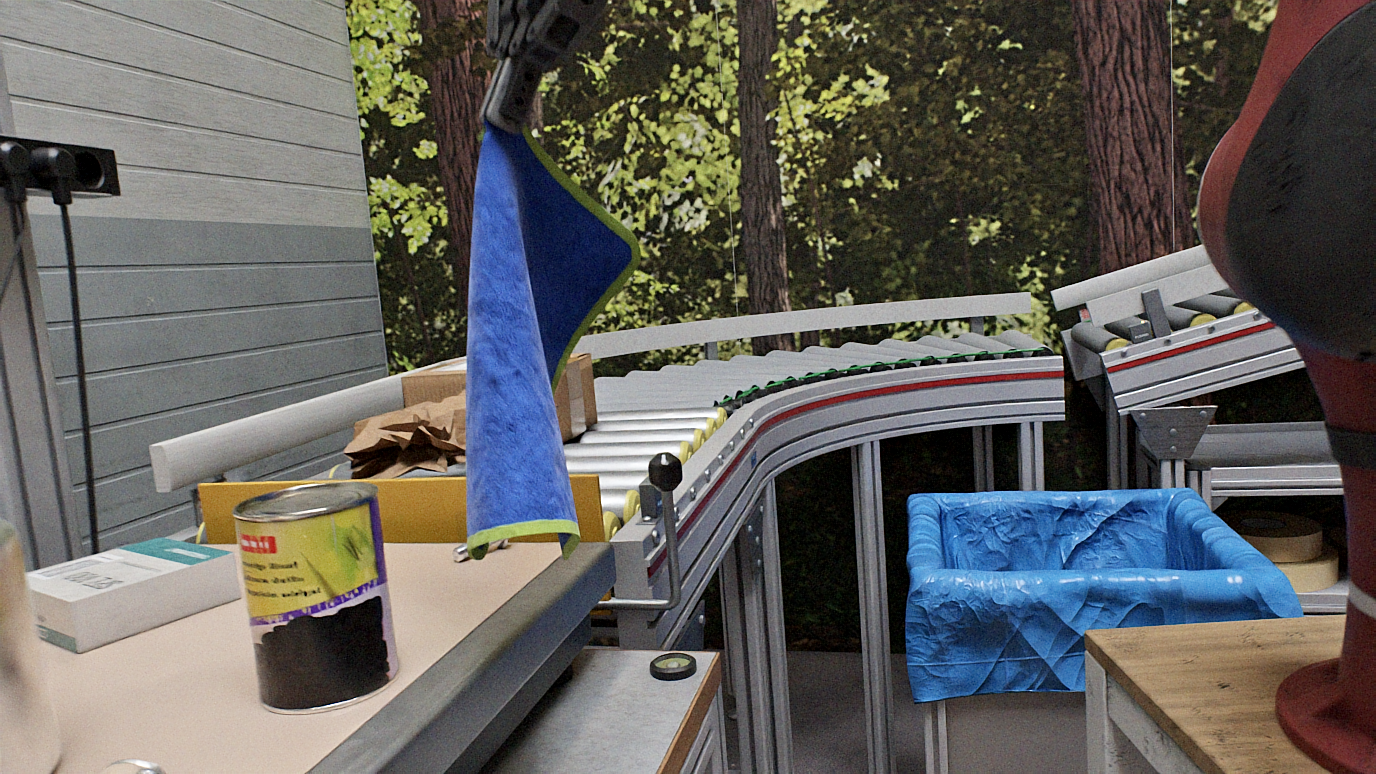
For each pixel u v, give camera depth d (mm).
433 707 500
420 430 899
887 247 2373
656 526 870
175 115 2011
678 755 650
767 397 1535
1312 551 1823
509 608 642
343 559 501
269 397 2260
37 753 439
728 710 2269
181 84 2032
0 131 980
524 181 568
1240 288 426
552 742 657
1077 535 1606
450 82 2590
